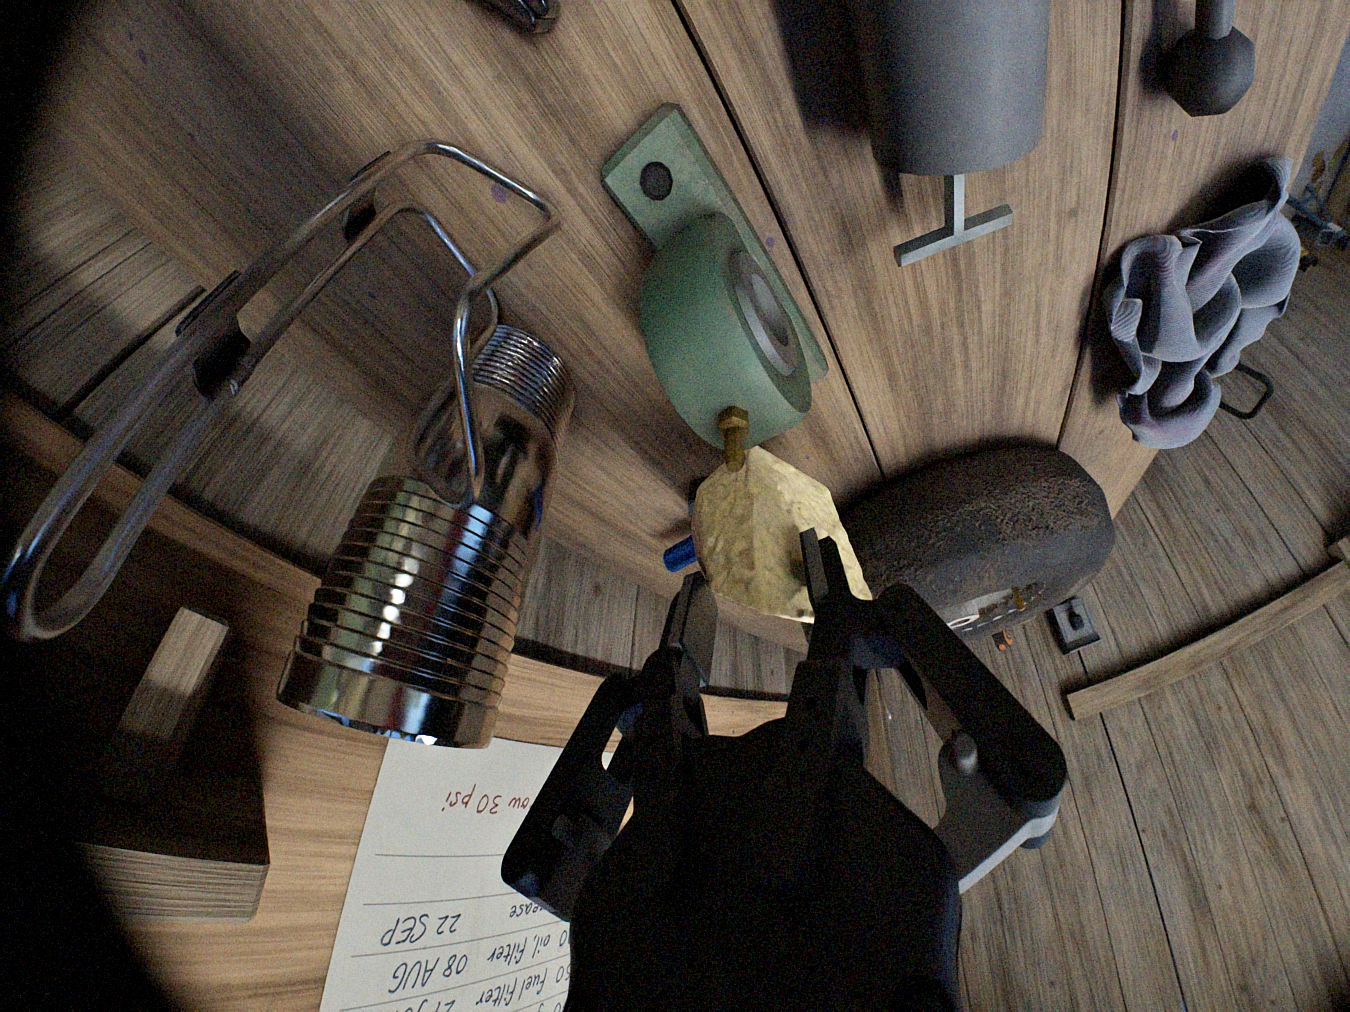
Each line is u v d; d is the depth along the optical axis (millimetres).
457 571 98
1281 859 335
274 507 133
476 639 97
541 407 156
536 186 120
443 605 90
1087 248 147
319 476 161
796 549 150
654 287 99
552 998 142
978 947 603
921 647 77
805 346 165
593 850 66
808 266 154
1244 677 575
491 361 143
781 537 148
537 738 230
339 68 76
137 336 78
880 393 212
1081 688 826
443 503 103
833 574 118
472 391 77
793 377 128
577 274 148
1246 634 596
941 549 213
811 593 110
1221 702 586
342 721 58
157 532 74
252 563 111
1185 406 177
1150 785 602
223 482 110
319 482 160
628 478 257
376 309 143
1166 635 753
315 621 67
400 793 137
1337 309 718
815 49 99
